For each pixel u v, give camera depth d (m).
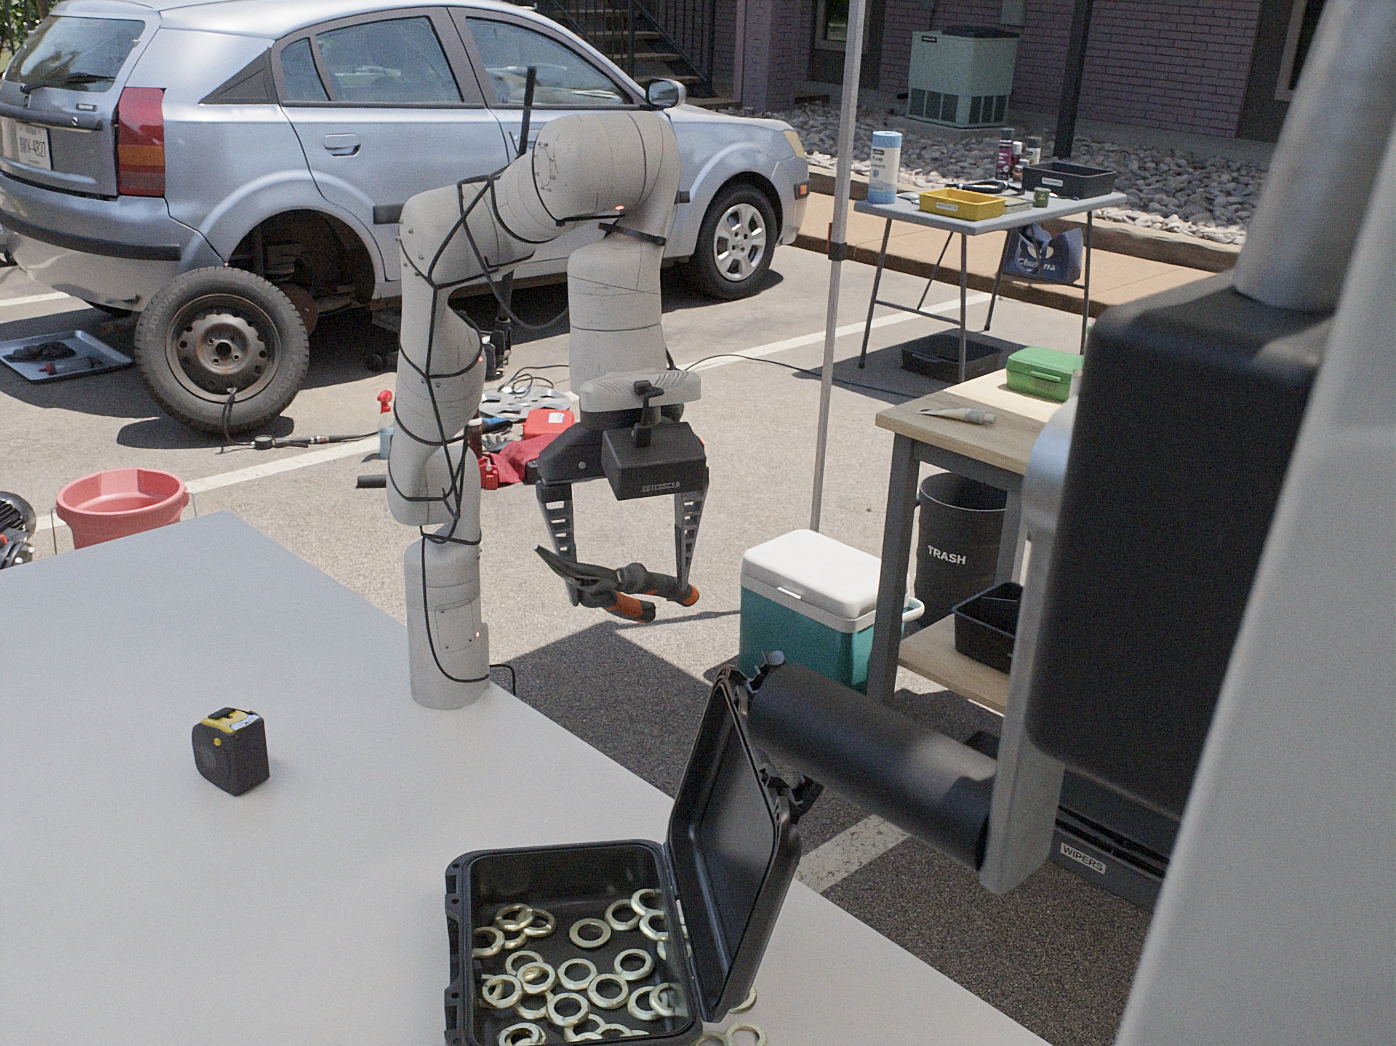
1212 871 0.134
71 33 5.717
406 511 1.557
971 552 3.563
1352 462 0.114
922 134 11.124
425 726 1.643
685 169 6.449
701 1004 1.138
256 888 1.358
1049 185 5.959
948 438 2.664
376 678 1.741
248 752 1.484
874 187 5.573
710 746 1.303
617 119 0.964
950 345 6.165
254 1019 1.198
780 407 5.440
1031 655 0.287
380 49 5.611
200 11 4.898
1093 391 0.230
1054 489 0.267
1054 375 2.872
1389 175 0.107
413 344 1.337
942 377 5.840
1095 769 0.251
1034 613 0.284
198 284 4.739
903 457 2.795
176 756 1.564
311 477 4.575
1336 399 0.114
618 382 0.970
